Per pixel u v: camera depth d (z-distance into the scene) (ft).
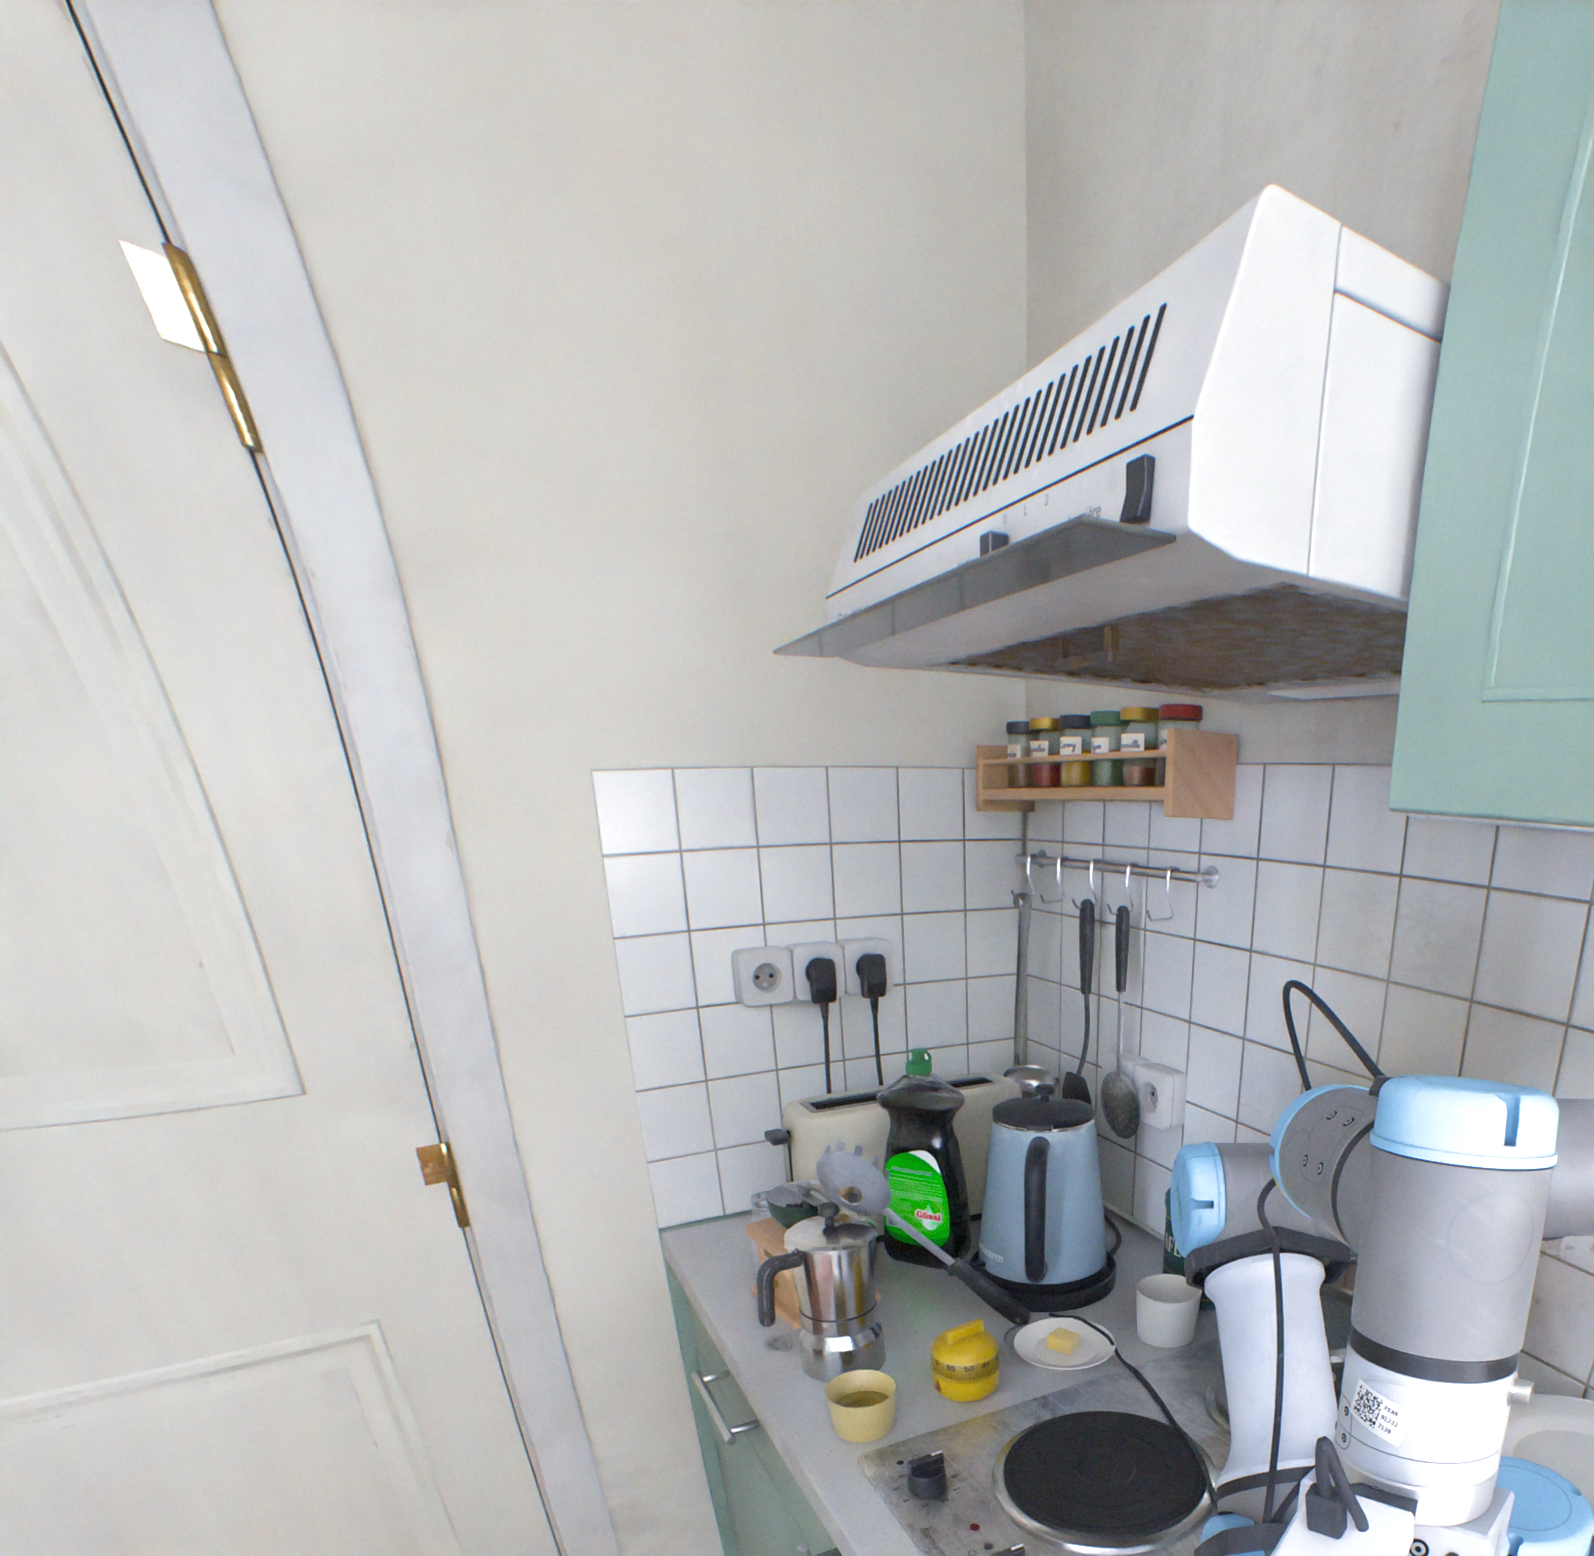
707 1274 4.007
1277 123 2.539
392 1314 3.902
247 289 2.558
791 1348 3.494
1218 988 3.704
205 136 2.454
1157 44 2.813
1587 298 1.169
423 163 2.664
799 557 3.559
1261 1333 1.868
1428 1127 1.009
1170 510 1.296
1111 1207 4.685
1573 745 1.344
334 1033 3.384
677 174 2.930
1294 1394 1.816
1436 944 2.830
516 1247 4.050
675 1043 4.106
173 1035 3.103
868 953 4.334
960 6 3.153
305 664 2.919
